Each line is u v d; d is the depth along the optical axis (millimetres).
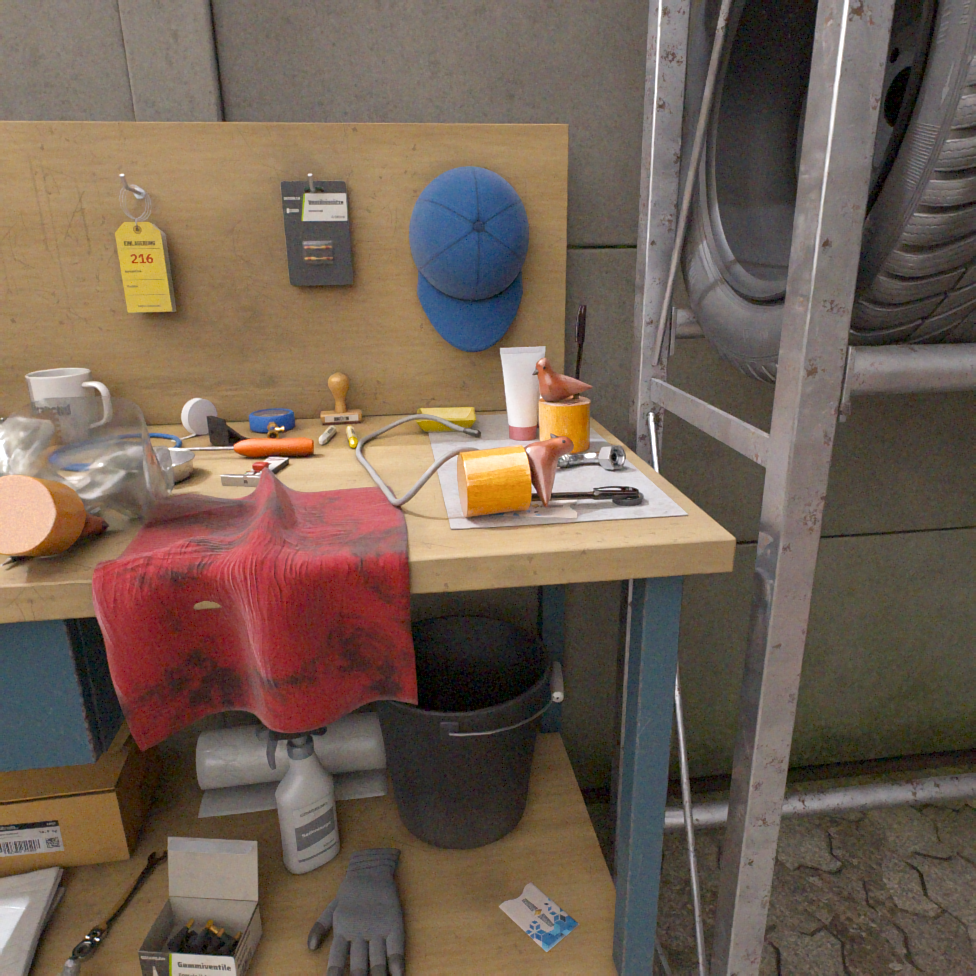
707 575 1441
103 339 1088
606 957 936
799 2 852
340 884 1022
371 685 686
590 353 1272
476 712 990
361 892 997
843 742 1619
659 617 744
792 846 1429
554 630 1297
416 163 1069
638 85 1149
